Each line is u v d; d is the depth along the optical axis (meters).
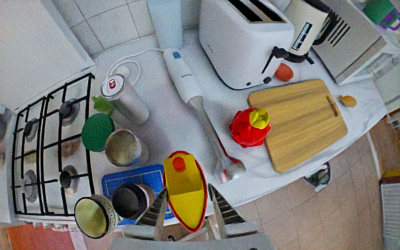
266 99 0.366
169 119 0.364
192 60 0.426
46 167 0.358
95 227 0.201
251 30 0.216
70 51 0.336
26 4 0.135
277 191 1.112
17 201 0.292
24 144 0.381
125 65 0.425
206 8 0.289
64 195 0.302
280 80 0.398
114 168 0.323
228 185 0.314
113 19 0.359
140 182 0.312
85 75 0.437
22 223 0.484
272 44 0.239
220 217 0.120
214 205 0.153
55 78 0.390
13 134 0.354
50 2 0.173
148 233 0.091
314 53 0.463
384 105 0.398
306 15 0.278
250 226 0.098
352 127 0.357
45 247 0.799
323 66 0.442
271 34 0.220
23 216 0.277
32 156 0.367
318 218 0.993
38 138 0.360
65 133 0.401
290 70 0.389
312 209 1.031
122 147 0.312
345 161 1.167
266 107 0.358
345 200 1.021
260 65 0.293
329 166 1.027
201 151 0.339
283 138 0.332
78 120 0.417
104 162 0.327
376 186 1.017
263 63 0.289
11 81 0.271
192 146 0.343
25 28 0.182
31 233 0.823
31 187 0.311
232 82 0.356
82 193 0.340
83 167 0.367
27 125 0.365
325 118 0.350
